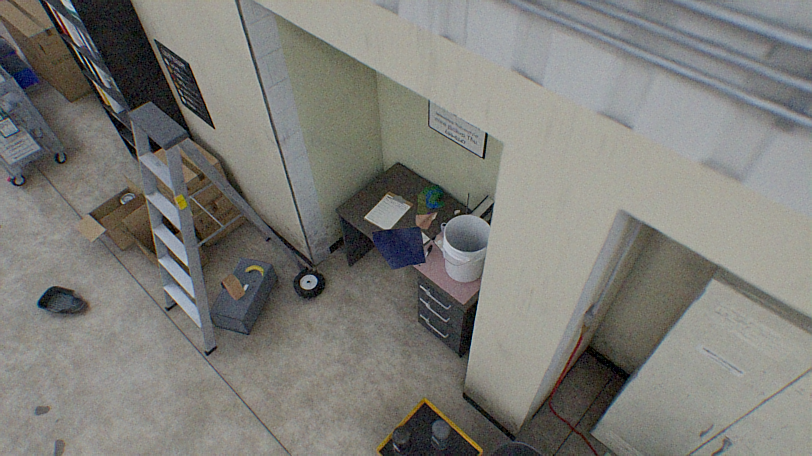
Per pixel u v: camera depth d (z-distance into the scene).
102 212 4.678
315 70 3.302
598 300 2.463
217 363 4.019
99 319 4.280
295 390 3.872
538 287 2.266
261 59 2.954
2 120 4.801
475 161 3.550
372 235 3.777
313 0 2.166
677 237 1.580
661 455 3.104
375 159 4.332
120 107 4.761
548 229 1.984
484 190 3.674
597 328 3.674
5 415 3.819
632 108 1.451
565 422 3.668
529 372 2.814
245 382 3.920
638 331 3.414
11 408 3.849
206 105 3.932
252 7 2.735
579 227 1.857
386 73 2.114
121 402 3.854
